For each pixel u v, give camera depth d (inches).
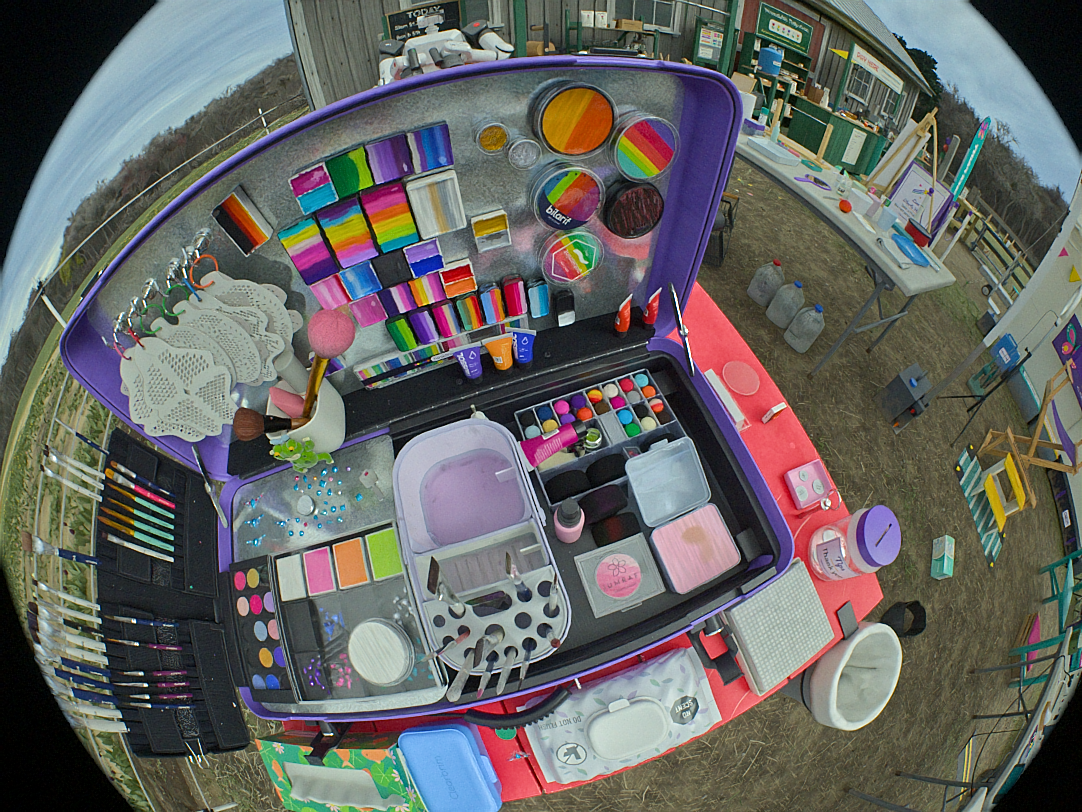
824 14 79.67
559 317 16.63
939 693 24.57
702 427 17.36
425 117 7.48
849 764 23.50
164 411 9.05
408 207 9.51
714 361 22.44
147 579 6.72
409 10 51.37
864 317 67.36
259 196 6.86
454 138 8.44
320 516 14.20
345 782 8.18
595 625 14.24
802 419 53.32
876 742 24.19
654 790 27.45
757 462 18.95
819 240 83.61
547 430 17.35
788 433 19.83
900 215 82.03
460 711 12.78
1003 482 43.24
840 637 13.54
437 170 9.17
